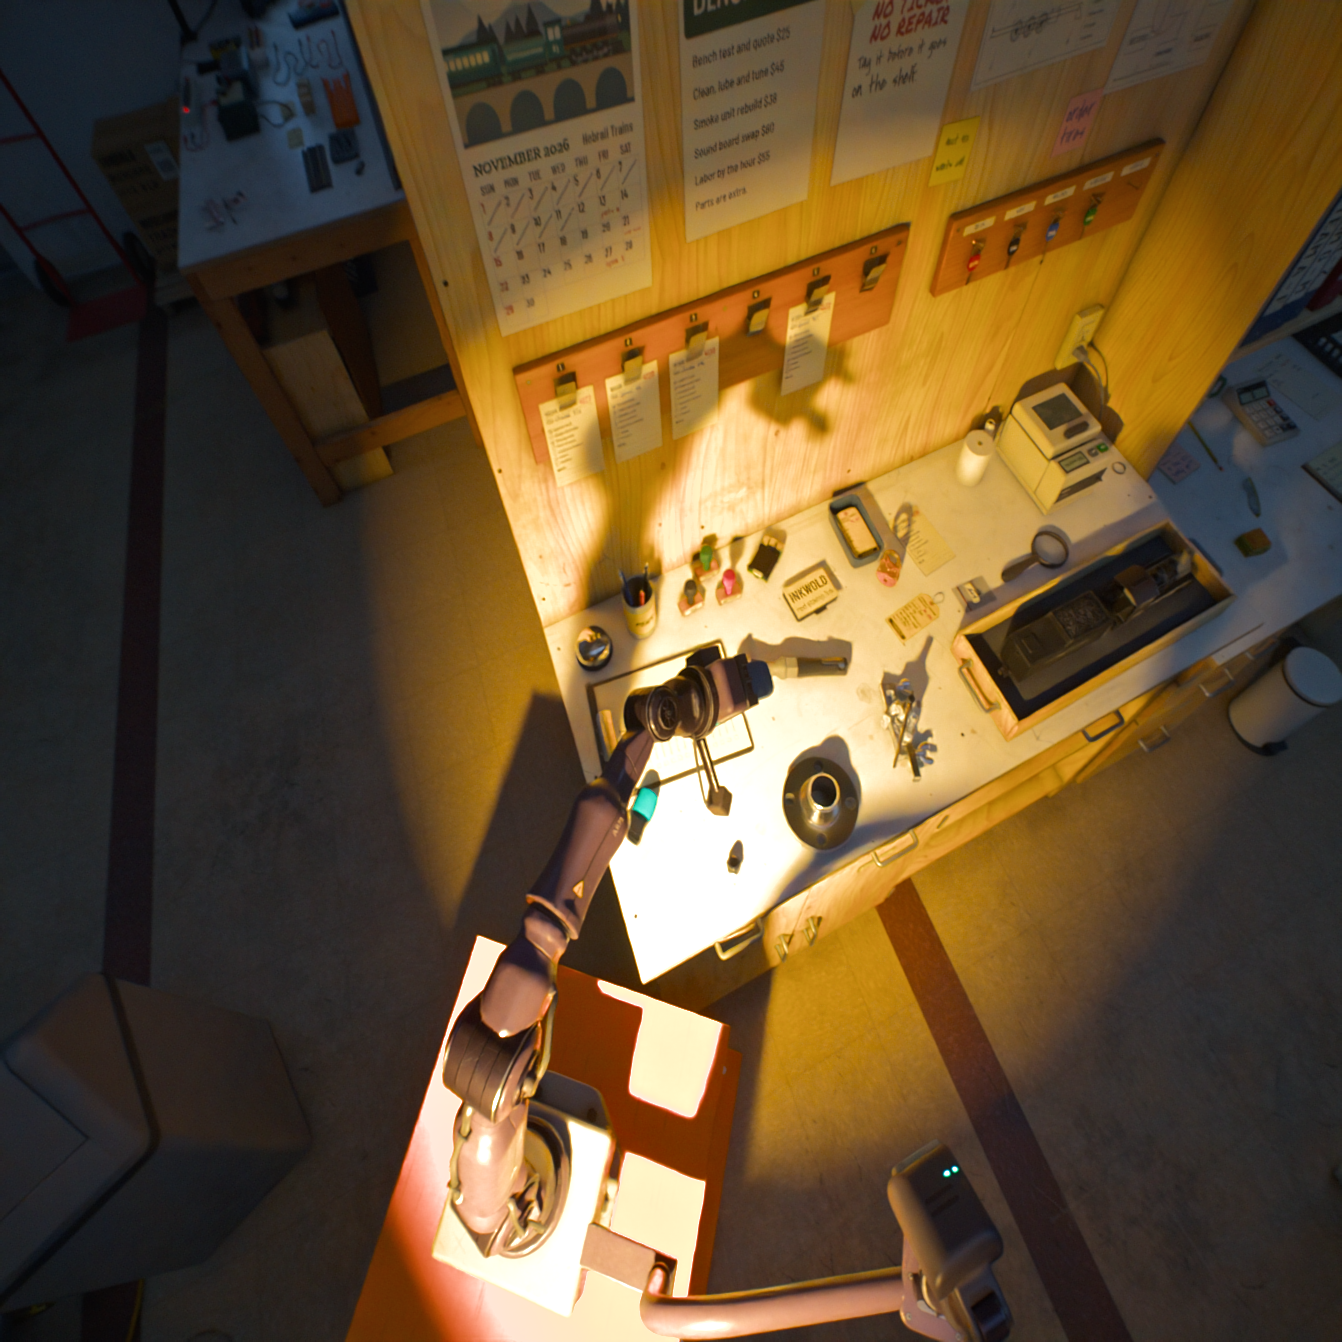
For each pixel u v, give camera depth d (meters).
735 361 1.130
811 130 0.932
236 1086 1.623
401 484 2.877
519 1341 0.932
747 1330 0.589
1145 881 2.055
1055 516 1.519
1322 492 1.722
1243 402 1.836
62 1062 1.191
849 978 1.958
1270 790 2.170
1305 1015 1.881
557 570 1.324
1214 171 1.247
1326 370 1.920
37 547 2.779
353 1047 1.915
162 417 3.107
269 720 2.389
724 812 0.742
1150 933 1.988
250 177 2.265
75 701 2.447
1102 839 2.116
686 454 1.260
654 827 1.225
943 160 1.062
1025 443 1.510
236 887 2.128
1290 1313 1.602
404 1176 1.021
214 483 2.912
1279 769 2.201
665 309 1.027
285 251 2.140
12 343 3.382
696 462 1.287
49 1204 1.189
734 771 1.269
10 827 2.239
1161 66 1.123
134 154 3.125
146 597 2.648
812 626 1.407
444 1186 1.014
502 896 2.091
